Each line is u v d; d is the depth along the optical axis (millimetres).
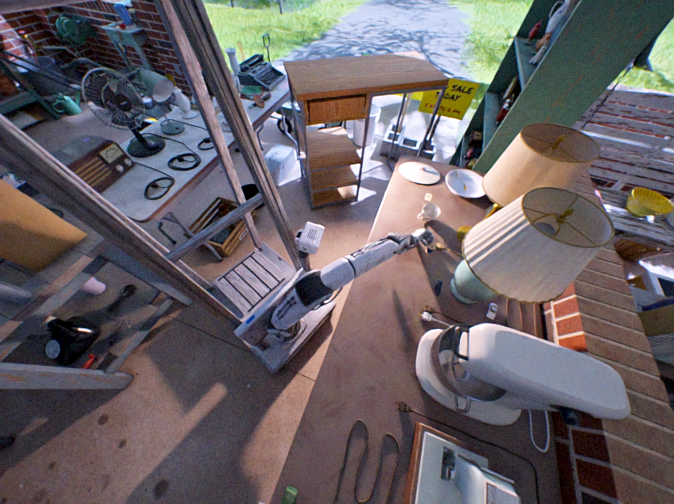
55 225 849
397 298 910
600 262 876
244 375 1388
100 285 1406
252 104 1594
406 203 1196
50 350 1170
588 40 874
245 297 1323
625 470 553
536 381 459
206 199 2156
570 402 451
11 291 748
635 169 1691
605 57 893
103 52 3059
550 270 537
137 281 1469
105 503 1082
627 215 1641
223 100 576
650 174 1681
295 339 1088
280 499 598
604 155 1698
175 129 1448
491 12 6940
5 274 843
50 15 2712
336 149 1867
